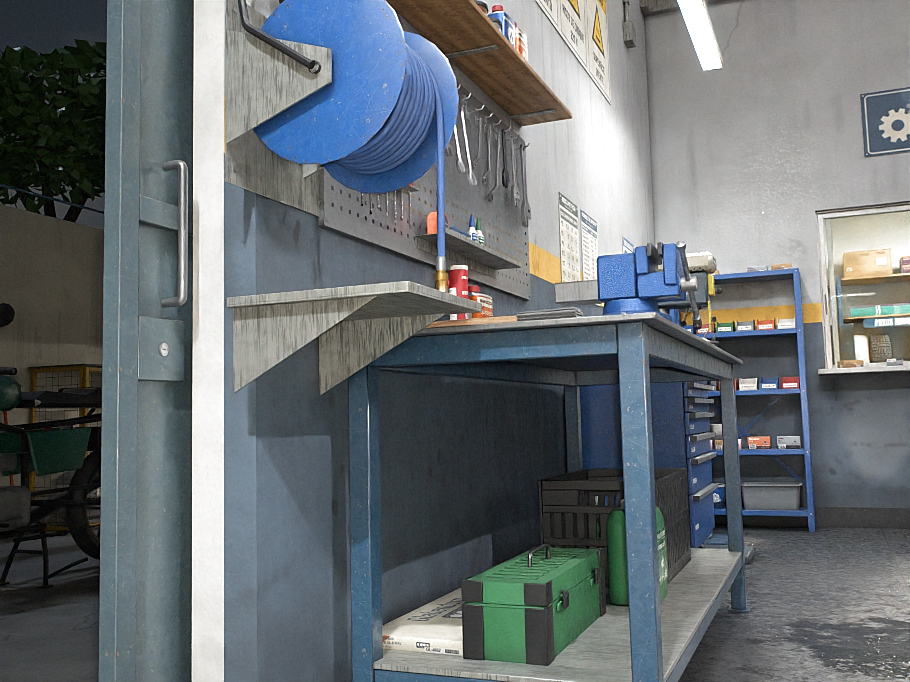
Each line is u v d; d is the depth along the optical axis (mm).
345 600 1930
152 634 1641
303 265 1855
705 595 2413
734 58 5758
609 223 4615
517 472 3033
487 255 2648
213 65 1774
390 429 2177
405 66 1514
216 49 1774
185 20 1835
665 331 1888
